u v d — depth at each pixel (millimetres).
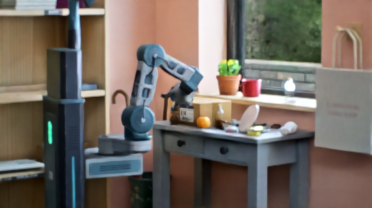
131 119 3913
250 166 4085
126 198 5006
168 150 4523
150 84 3967
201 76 4044
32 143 4593
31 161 4381
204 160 4723
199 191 4741
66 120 3891
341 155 4147
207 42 4833
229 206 4707
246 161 4128
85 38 4541
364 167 4054
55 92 3962
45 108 4047
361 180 4070
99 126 4500
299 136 4179
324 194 4235
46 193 4090
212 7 4837
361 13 4013
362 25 4006
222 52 4904
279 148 4161
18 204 4566
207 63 4843
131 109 3938
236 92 4697
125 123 3962
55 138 3939
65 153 3902
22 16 4504
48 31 4605
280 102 4362
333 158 4183
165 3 4976
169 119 4567
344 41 4094
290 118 4363
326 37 4169
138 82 3968
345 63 4098
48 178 4046
